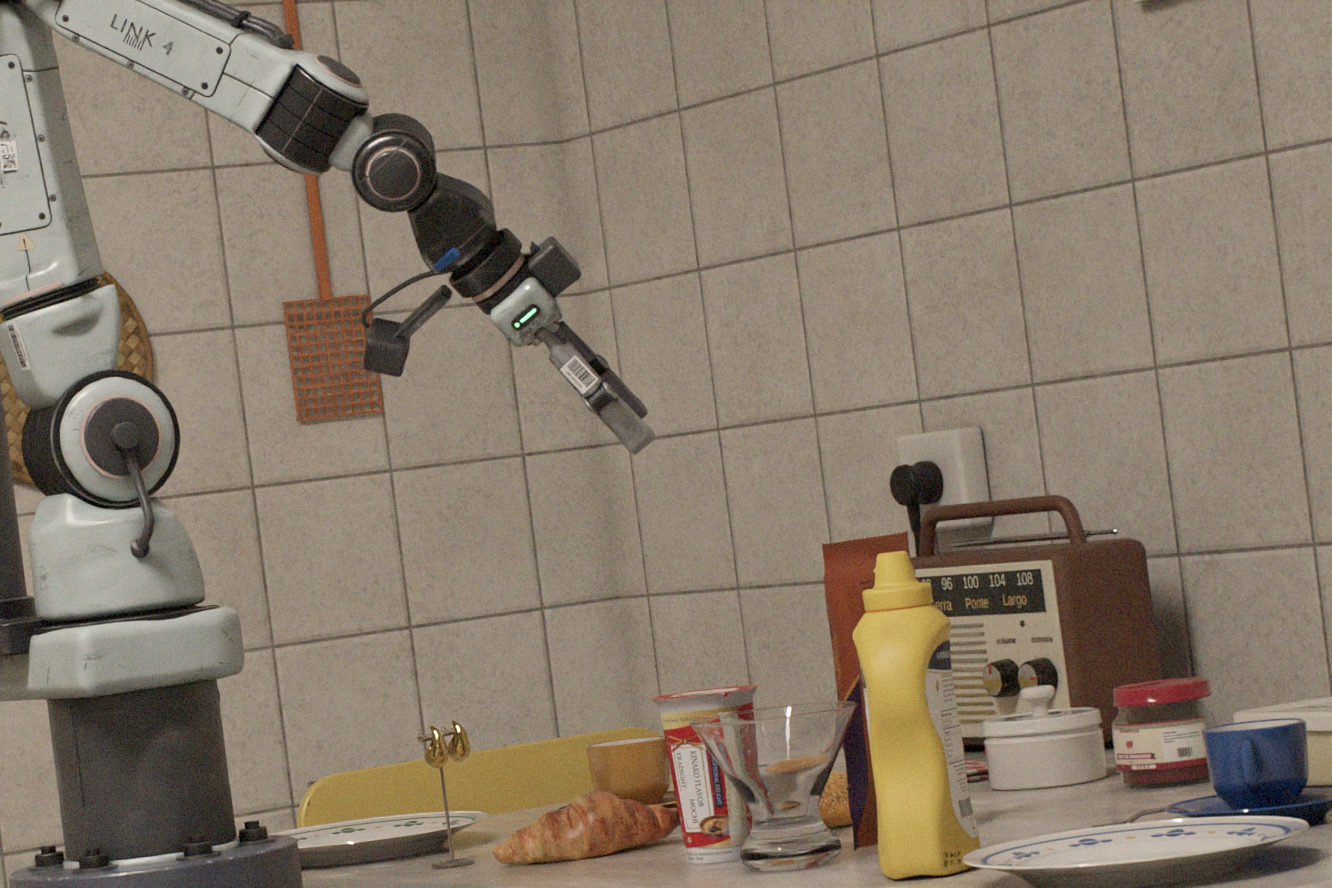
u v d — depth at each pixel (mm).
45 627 2190
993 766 2717
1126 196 3025
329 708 3563
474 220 2139
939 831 2215
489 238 2148
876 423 3338
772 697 3520
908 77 3245
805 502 3441
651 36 3567
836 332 3373
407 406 3619
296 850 2203
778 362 3452
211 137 3533
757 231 3457
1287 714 2462
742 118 3458
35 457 2204
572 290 3715
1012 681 2974
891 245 3291
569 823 2600
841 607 2422
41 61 2172
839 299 3363
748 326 3486
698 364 3562
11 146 2171
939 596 3066
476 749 3637
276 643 3539
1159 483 3030
